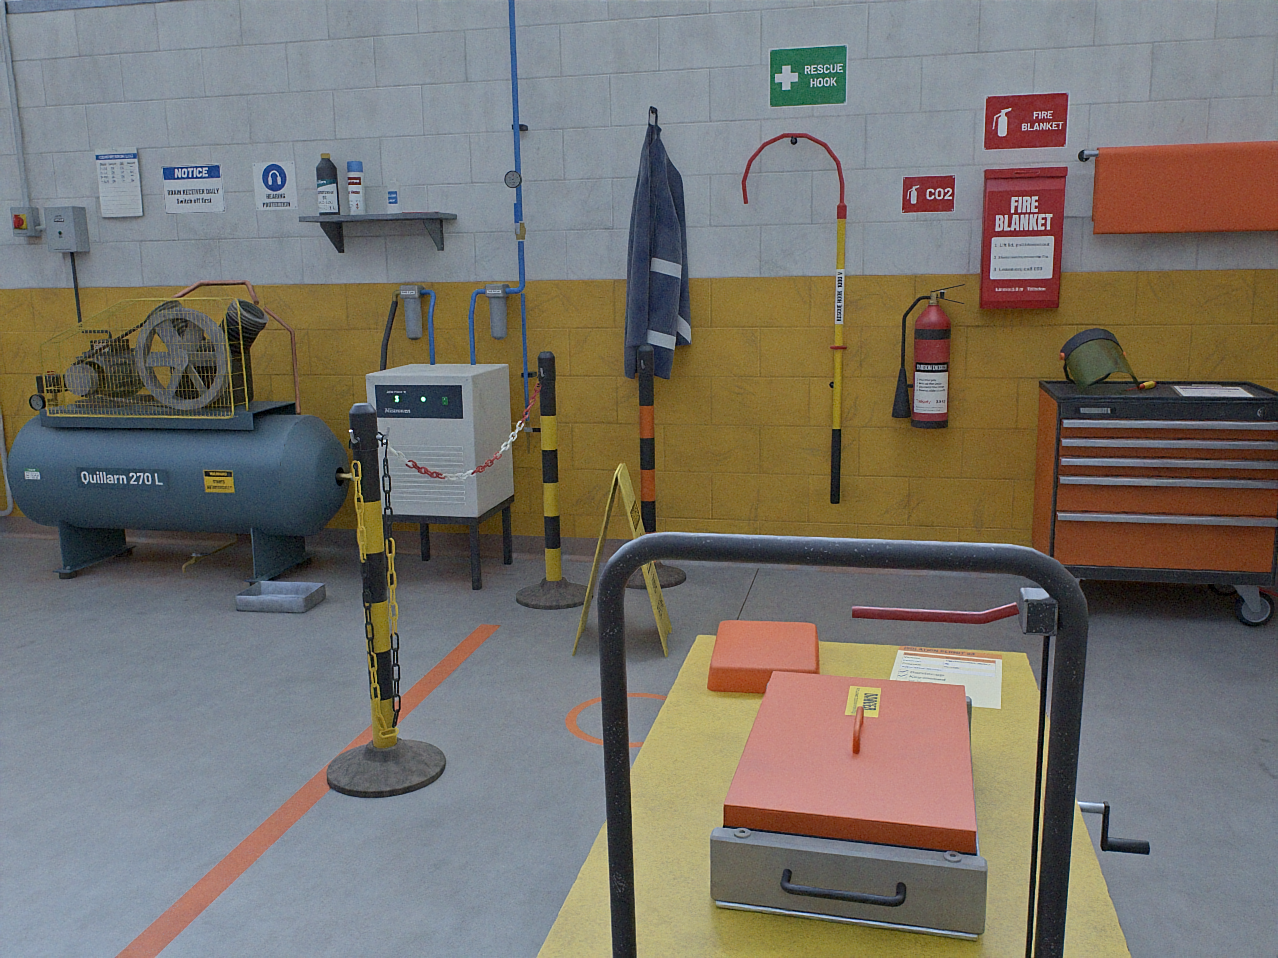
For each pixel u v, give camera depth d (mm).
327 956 2085
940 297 4193
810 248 4347
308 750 2974
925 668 2248
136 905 2265
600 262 4542
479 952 2088
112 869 2403
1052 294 4100
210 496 4397
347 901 2264
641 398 4342
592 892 1476
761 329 4451
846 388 4423
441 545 4951
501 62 4471
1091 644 3659
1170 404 3672
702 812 1684
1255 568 3718
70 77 4902
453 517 4342
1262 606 3784
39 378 4694
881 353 4366
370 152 4666
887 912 1376
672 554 1077
